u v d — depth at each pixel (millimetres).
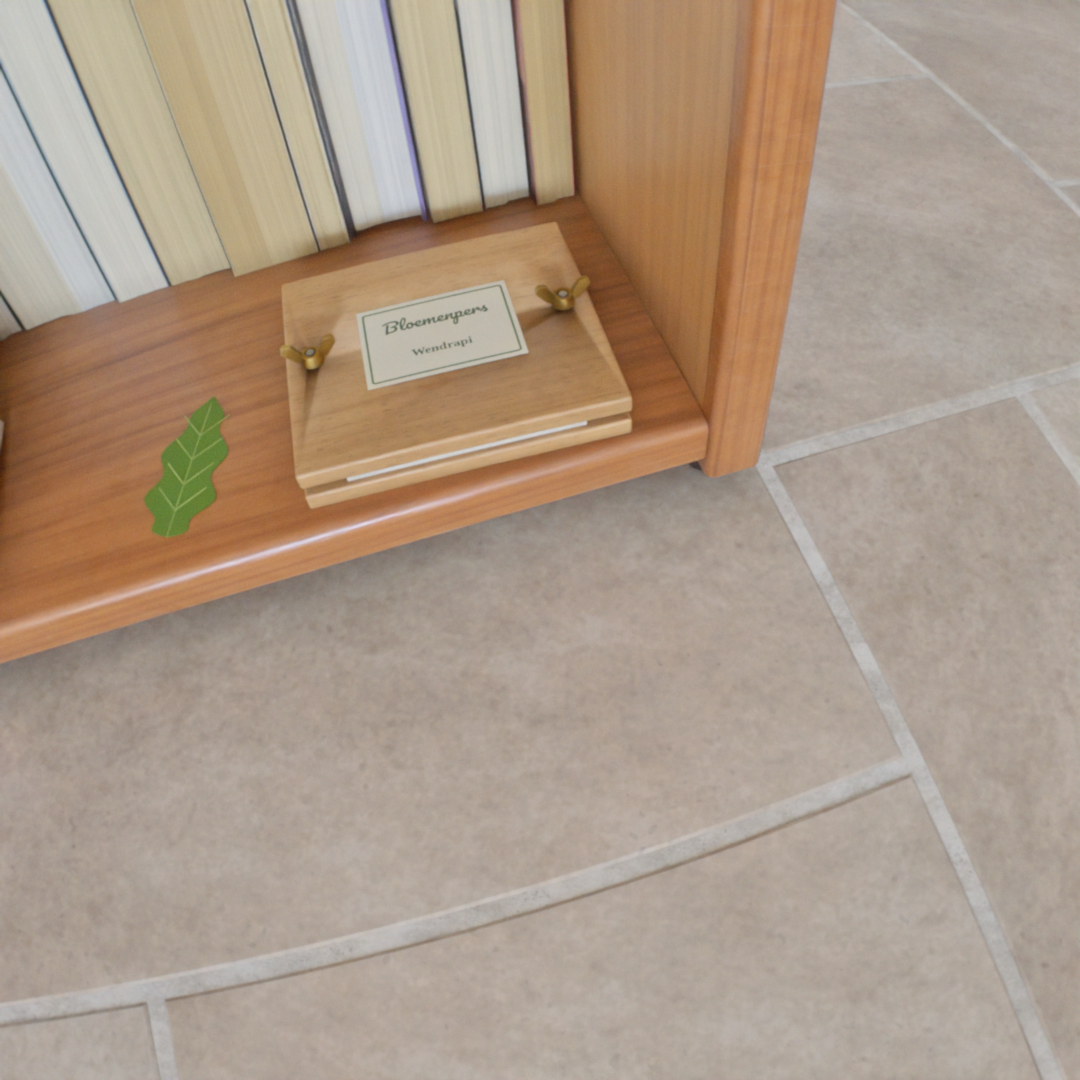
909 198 545
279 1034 301
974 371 457
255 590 412
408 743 366
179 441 393
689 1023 296
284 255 456
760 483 426
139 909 330
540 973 311
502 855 337
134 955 319
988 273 502
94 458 393
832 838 330
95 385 421
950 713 354
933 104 615
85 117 363
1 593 355
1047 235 522
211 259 453
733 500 421
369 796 354
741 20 228
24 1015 304
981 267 505
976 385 452
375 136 421
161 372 421
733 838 335
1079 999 281
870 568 396
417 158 450
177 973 315
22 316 443
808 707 362
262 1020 304
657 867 331
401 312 395
